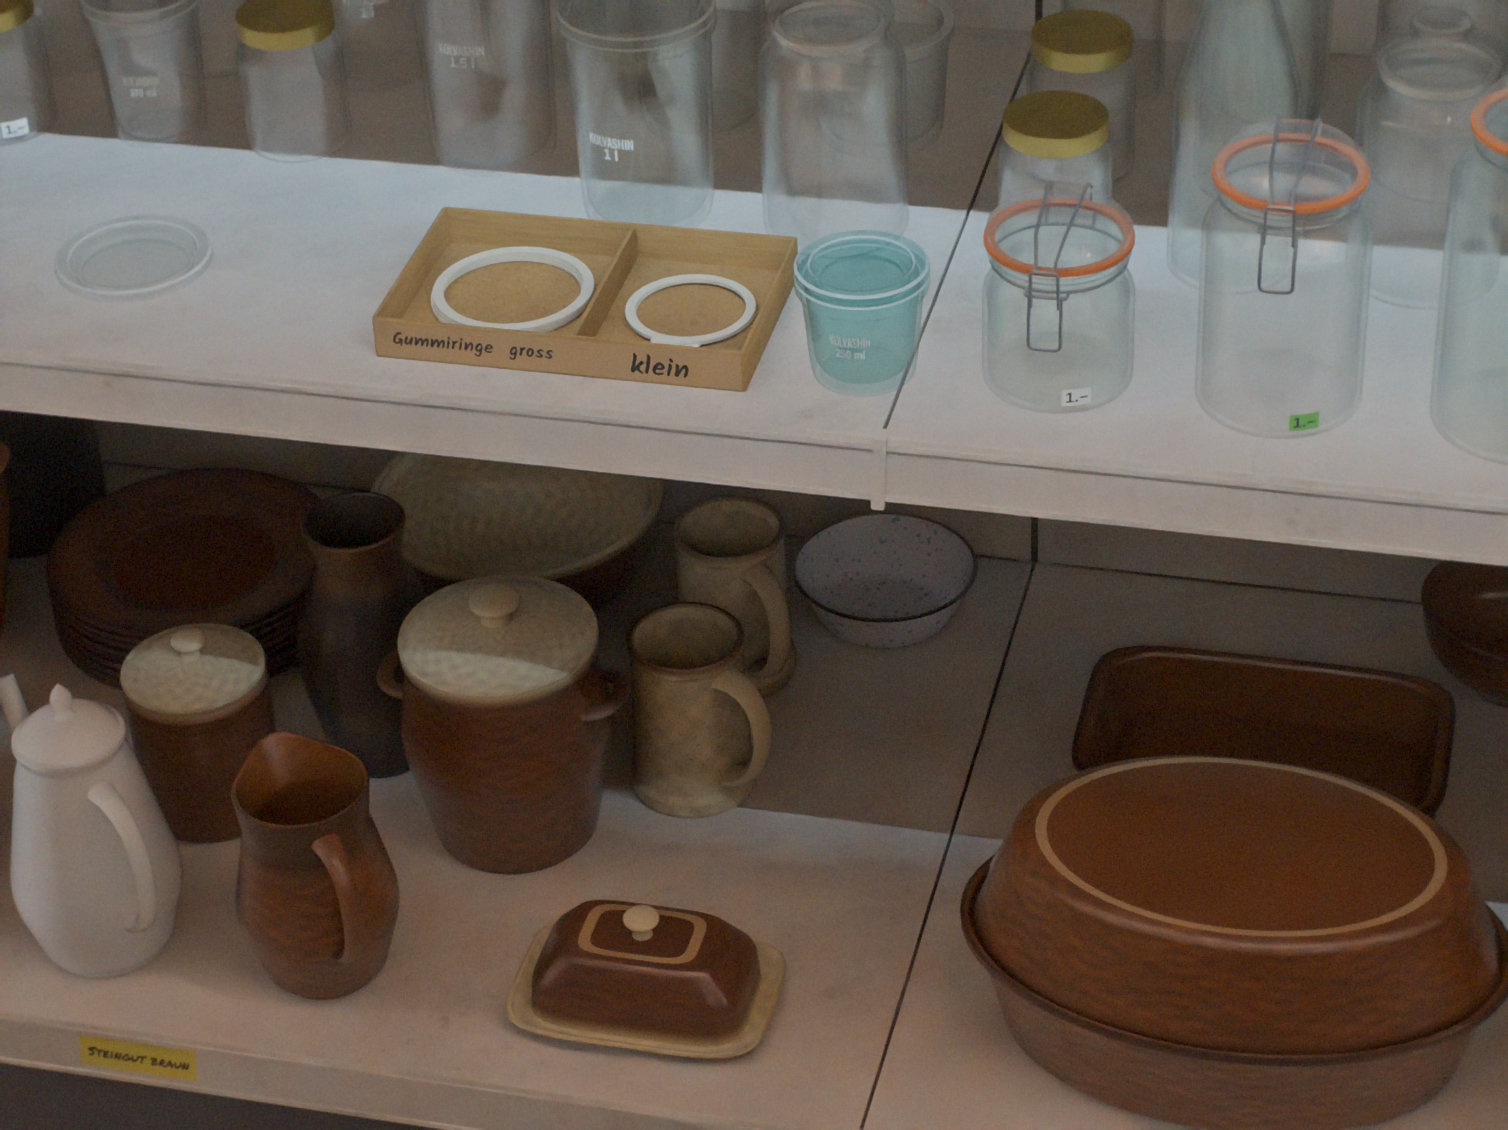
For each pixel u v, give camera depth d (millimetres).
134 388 2208
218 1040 2386
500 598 2440
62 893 2382
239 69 2541
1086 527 2787
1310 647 2707
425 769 2465
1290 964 2172
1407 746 2586
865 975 2412
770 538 2670
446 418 2159
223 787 2532
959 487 2088
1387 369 2126
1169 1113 2264
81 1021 2409
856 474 2102
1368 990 2182
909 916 2462
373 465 2935
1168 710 2634
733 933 2375
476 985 2422
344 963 2357
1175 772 2316
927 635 2721
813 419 2108
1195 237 2272
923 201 2329
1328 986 2178
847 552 2805
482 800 2455
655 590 2811
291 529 2776
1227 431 2076
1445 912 2194
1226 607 2757
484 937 2464
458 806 2469
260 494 2818
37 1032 2421
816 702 2677
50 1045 2422
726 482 2124
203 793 2531
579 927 2374
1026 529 2803
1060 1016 2238
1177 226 2286
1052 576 2803
